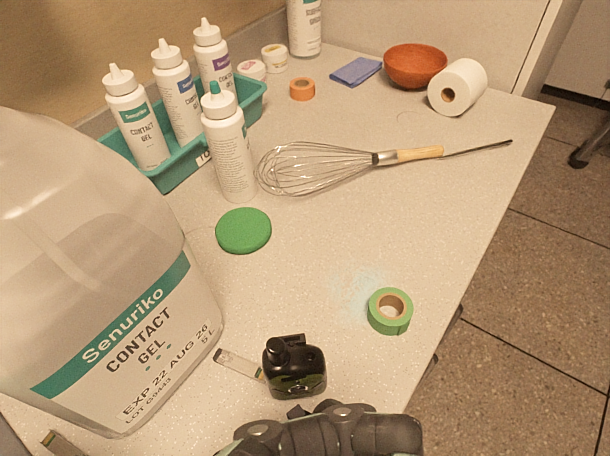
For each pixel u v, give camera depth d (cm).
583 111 216.1
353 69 76.1
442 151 57.7
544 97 227.0
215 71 58.5
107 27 56.3
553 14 59.8
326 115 67.8
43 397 24.1
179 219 53.0
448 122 64.9
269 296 44.4
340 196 54.5
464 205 52.3
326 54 83.2
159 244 26.3
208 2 69.0
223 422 35.7
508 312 137.5
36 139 21.1
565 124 208.8
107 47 57.6
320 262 47.2
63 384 24.3
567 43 200.4
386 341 40.2
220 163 48.6
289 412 26.6
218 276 46.5
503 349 128.7
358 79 73.7
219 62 57.7
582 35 194.1
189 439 34.8
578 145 196.6
